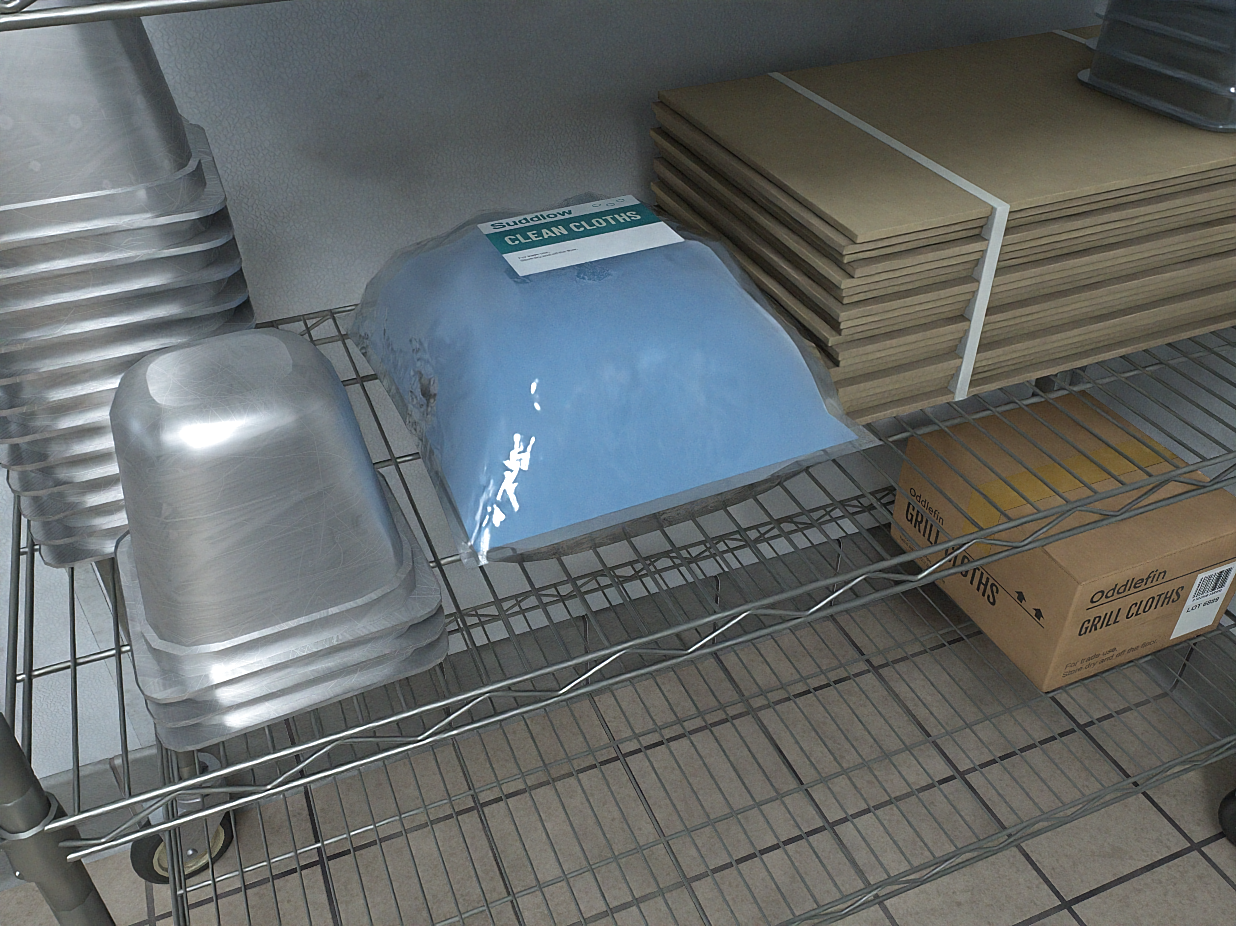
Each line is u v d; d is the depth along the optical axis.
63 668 0.673
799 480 1.519
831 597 0.732
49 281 0.634
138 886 1.344
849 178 0.832
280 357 0.587
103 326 0.658
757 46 1.115
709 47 1.095
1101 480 1.228
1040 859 1.359
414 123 1.022
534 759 1.490
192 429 0.544
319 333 1.107
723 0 1.072
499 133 1.060
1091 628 1.153
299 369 0.579
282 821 1.416
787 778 1.461
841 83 1.011
